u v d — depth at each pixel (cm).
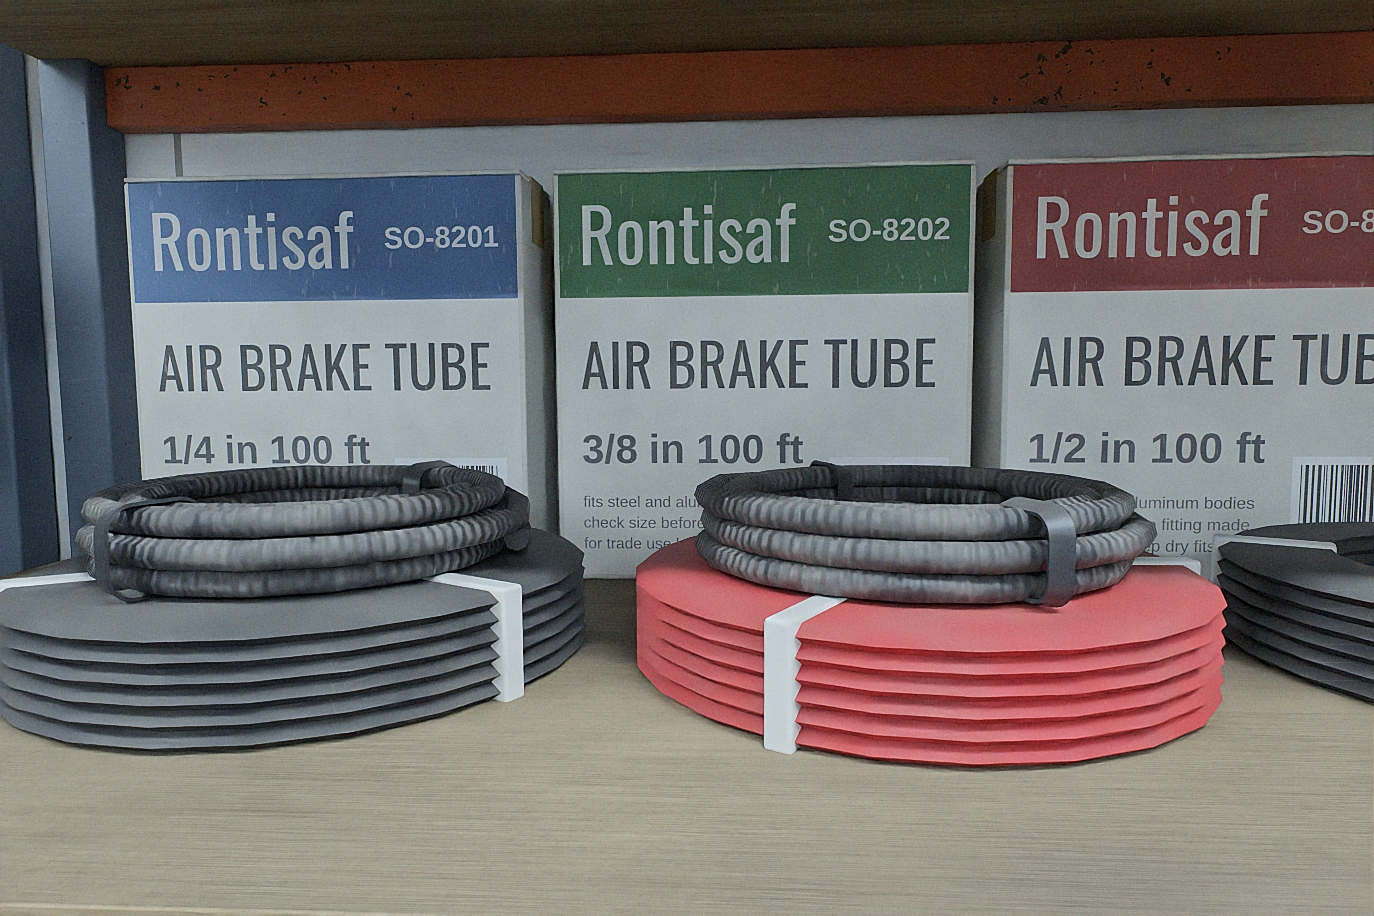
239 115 69.3
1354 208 56.8
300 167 72.0
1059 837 27.0
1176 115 67.6
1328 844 26.5
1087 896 23.9
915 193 58.3
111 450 70.6
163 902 23.9
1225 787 30.2
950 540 34.8
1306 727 35.3
